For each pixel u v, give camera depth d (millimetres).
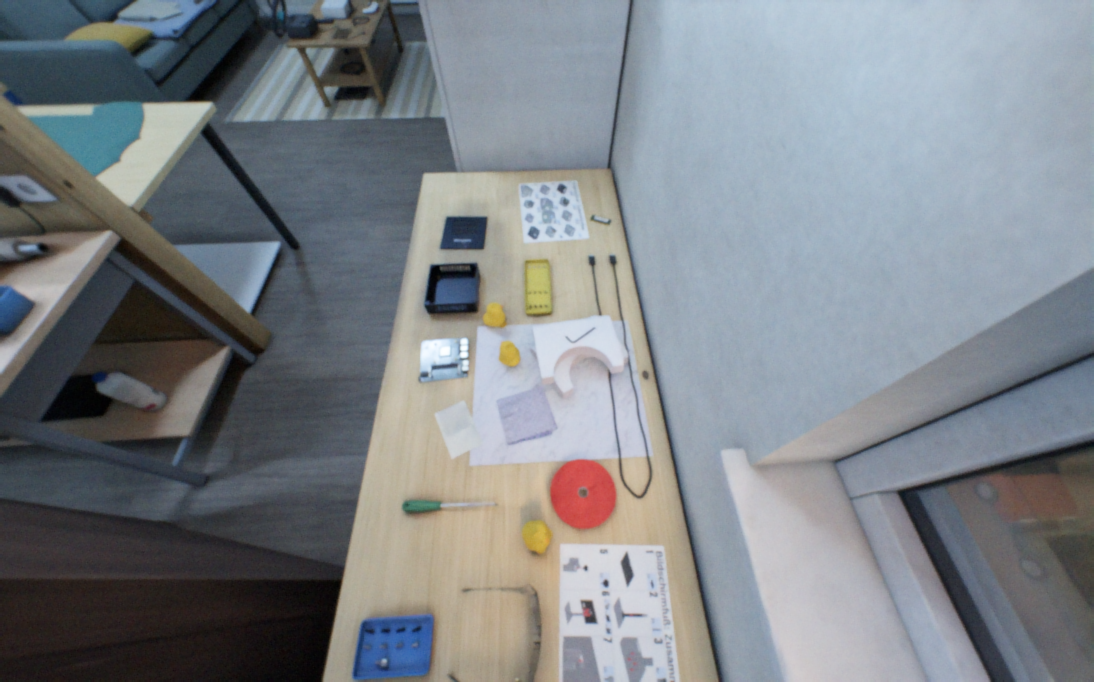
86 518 1038
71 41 2446
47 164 1113
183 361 1722
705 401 704
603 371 988
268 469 1652
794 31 427
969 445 382
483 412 927
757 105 503
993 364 304
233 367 1908
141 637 512
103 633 467
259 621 719
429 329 1053
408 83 3386
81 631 445
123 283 1338
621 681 670
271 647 769
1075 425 305
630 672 677
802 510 530
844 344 375
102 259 1243
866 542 510
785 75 445
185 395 1636
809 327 423
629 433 903
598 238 1243
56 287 1146
